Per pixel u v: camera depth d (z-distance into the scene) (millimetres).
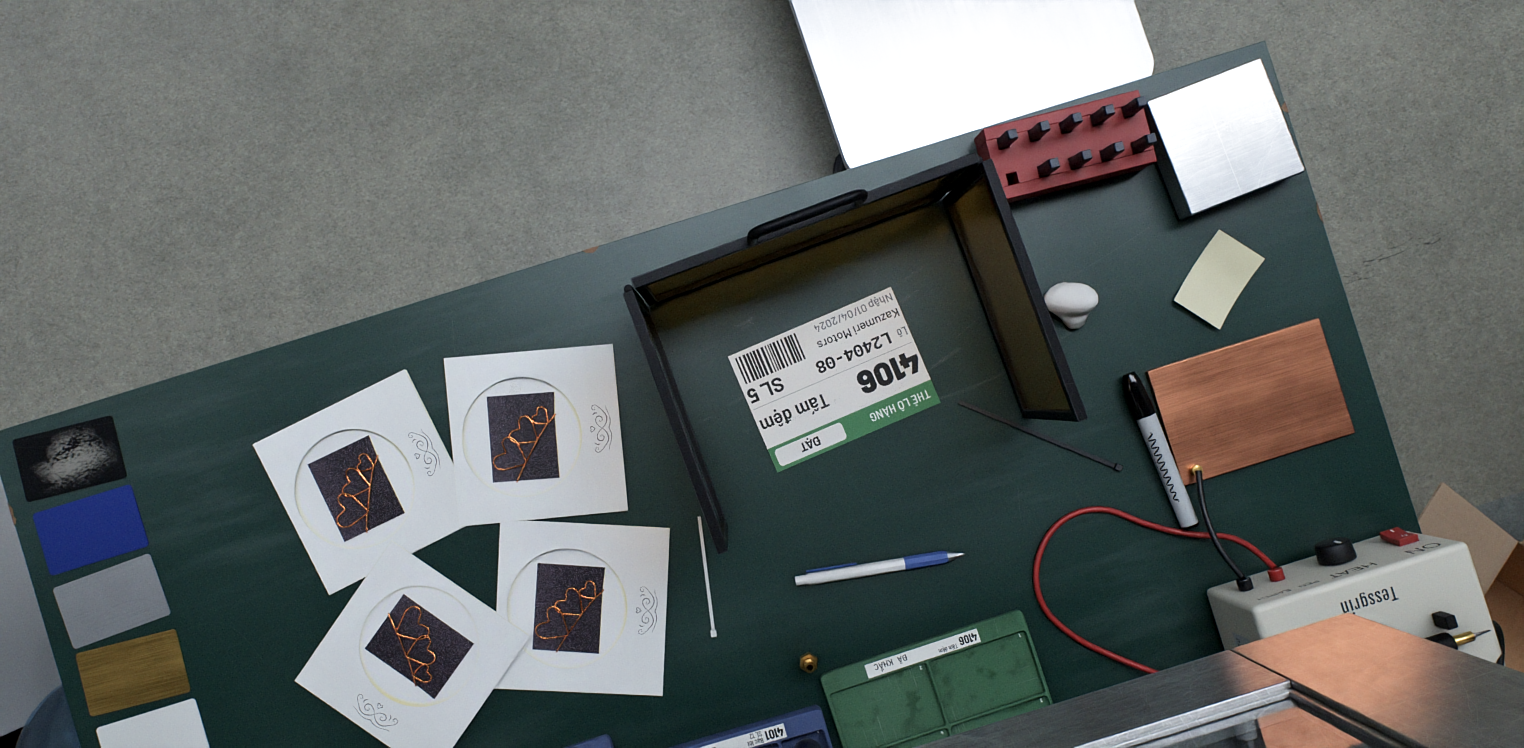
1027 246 954
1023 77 1570
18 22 1762
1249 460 946
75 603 948
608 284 953
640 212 1757
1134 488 950
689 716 947
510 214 1757
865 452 951
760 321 953
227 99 1760
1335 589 854
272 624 948
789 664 948
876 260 954
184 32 1762
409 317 953
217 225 1756
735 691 947
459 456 947
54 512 949
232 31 1762
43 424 951
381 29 1762
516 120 1759
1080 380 952
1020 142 920
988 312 944
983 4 1571
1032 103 1569
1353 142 1759
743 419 951
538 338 953
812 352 952
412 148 1759
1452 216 1756
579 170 1758
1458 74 1760
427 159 1758
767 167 1758
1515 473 1749
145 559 948
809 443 950
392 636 946
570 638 947
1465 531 1466
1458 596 854
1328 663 651
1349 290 1754
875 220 945
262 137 1759
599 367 947
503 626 944
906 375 950
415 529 948
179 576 949
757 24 1762
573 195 1757
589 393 947
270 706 947
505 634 943
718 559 949
